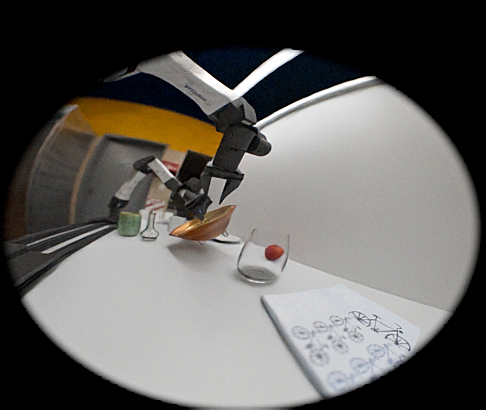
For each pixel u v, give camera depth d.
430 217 0.084
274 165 0.472
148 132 0.936
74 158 0.438
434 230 0.076
